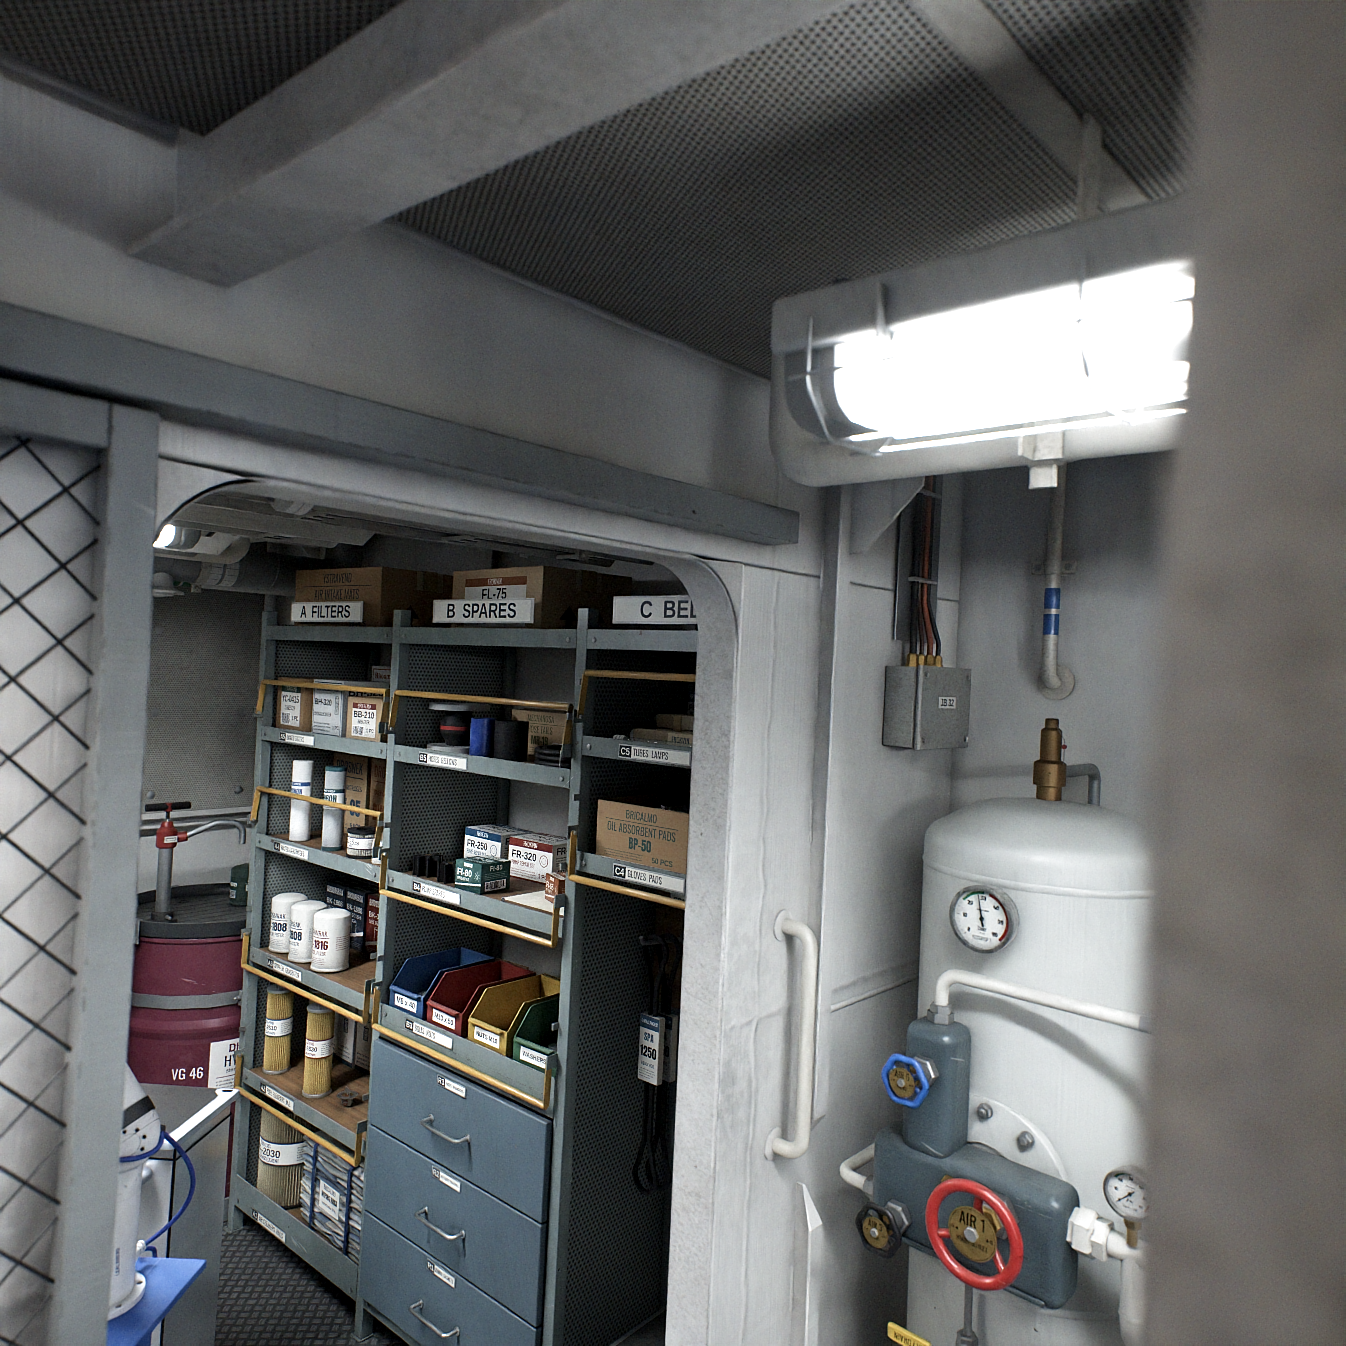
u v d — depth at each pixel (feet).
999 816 5.514
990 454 3.887
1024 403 2.798
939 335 2.753
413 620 10.020
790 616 5.612
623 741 7.311
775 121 2.770
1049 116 2.680
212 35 2.533
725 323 4.345
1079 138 2.780
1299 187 0.446
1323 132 0.441
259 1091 10.552
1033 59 2.465
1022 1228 4.845
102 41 2.591
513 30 1.888
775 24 1.818
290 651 11.067
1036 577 6.768
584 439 4.419
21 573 2.866
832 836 5.699
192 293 3.182
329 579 10.298
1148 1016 0.474
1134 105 2.642
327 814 10.160
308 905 10.450
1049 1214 4.769
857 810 6.202
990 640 6.962
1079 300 2.444
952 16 2.303
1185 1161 0.463
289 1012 10.828
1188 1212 0.462
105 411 2.870
